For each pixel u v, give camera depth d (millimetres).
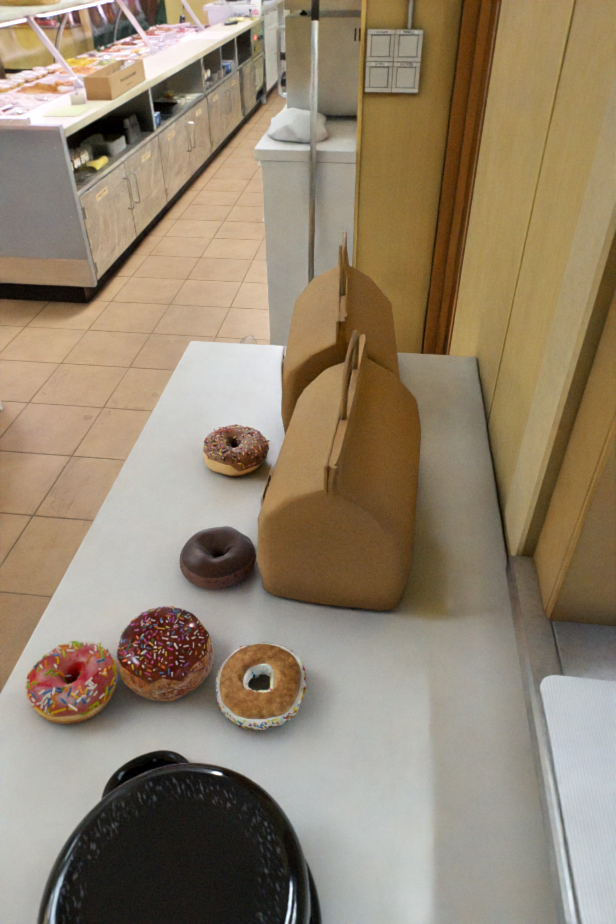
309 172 2276
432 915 497
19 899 506
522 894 507
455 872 519
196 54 4644
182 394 1061
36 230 3135
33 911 500
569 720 504
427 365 1128
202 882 436
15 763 589
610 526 507
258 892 430
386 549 655
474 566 770
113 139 3595
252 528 821
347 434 663
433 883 513
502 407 893
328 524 648
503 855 529
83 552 790
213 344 1190
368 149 2242
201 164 4985
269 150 2273
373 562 670
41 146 2886
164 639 632
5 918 497
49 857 529
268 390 1069
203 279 3601
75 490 2238
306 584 708
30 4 3439
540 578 610
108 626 706
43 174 2963
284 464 706
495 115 1147
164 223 4302
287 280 2565
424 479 893
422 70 2078
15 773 582
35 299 3394
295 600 732
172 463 923
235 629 702
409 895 507
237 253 3892
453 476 898
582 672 541
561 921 416
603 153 469
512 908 500
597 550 524
